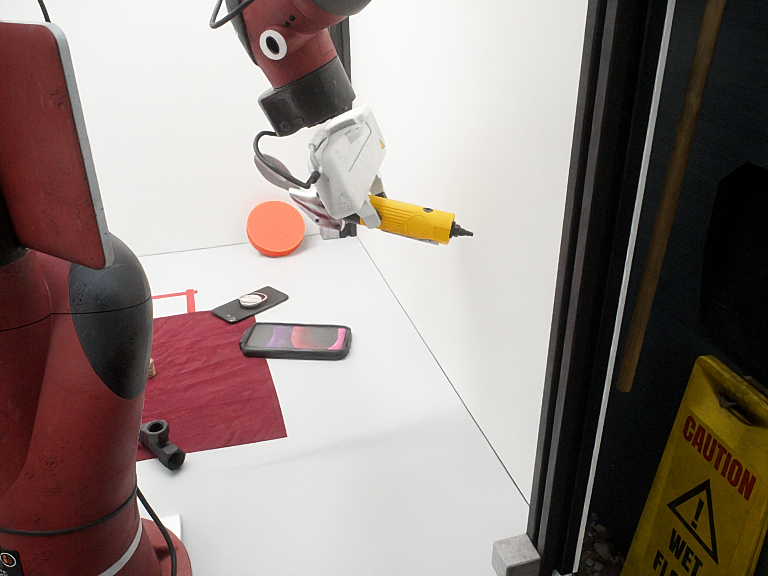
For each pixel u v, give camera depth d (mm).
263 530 787
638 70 481
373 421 963
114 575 622
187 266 1425
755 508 1084
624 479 1593
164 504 825
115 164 1374
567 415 615
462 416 970
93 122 1326
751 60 1058
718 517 1170
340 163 734
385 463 885
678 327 1325
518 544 719
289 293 1311
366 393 1022
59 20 1232
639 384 1482
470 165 845
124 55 1289
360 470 874
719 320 1139
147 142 1372
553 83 625
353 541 771
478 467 877
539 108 657
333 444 920
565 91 607
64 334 541
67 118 415
